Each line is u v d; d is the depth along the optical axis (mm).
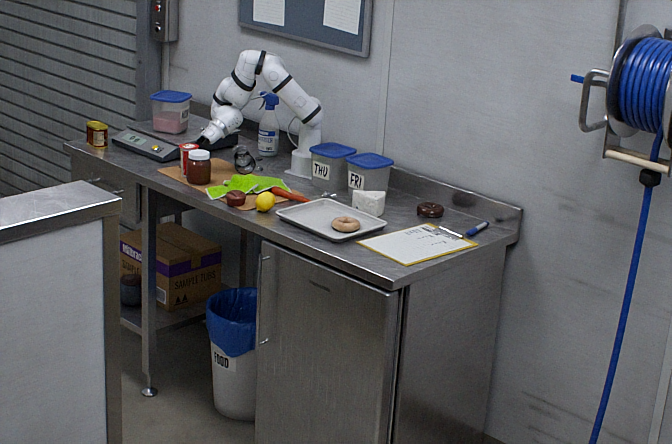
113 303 2200
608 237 3457
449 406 3666
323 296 3474
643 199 3056
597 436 3320
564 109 3470
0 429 2081
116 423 2293
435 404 3598
